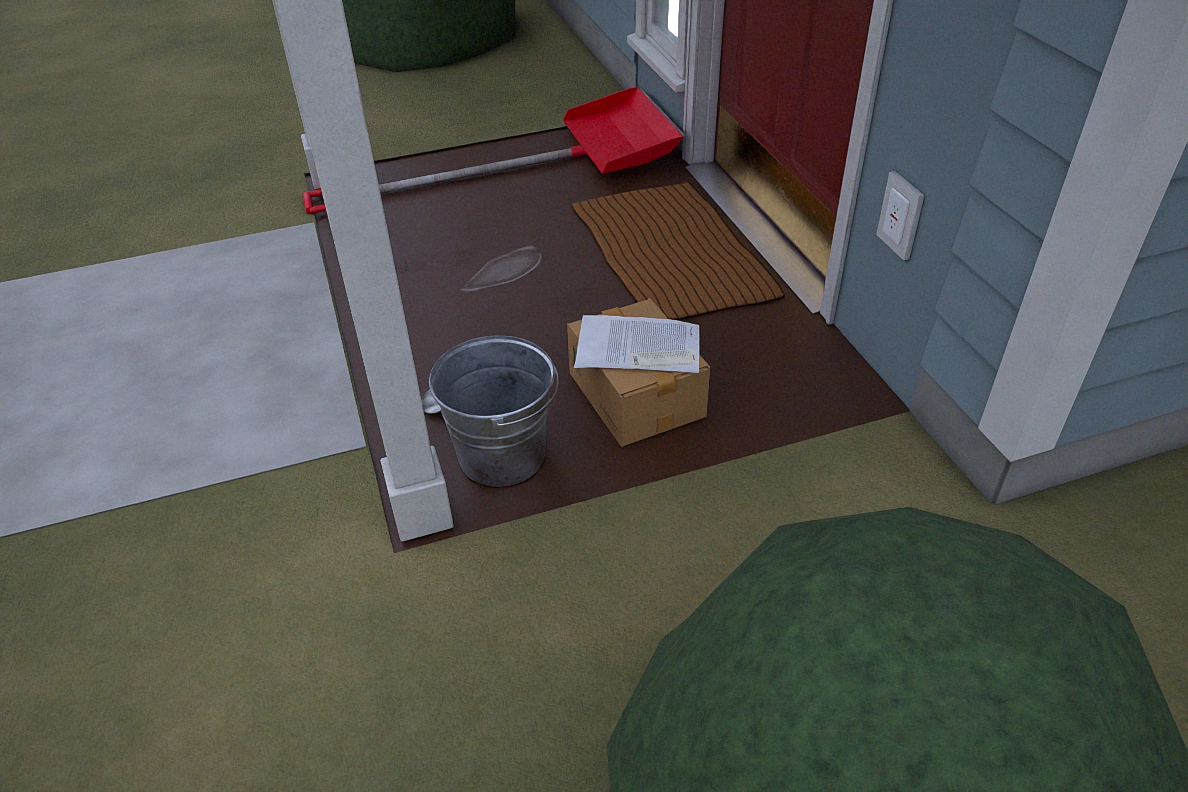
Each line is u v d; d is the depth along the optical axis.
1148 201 1.590
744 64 2.913
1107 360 1.874
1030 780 1.013
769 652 1.159
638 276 2.784
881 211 2.222
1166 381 2.005
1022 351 1.861
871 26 2.094
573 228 3.013
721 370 2.475
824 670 1.097
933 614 1.159
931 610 1.163
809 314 2.644
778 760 1.096
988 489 2.094
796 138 2.725
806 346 2.539
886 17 2.036
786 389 2.413
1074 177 1.628
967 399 2.081
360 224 1.553
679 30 3.086
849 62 2.368
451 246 2.954
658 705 1.314
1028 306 1.814
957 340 2.079
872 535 1.242
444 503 2.021
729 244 2.898
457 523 2.108
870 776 1.035
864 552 1.220
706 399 2.289
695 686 1.240
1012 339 1.881
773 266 2.816
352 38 3.926
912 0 1.958
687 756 1.205
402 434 1.877
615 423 2.251
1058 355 1.791
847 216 2.369
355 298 1.641
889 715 1.054
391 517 2.127
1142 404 2.024
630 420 2.216
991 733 1.041
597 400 2.326
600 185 3.213
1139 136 1.483
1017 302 1.849
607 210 3.067
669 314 2.642
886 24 2.047
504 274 2.832
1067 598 1.189
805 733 1.083
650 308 2.399
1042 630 1.157
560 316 2.669
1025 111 1.710
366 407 2.405
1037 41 1.657
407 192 3.213
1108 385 1.946
